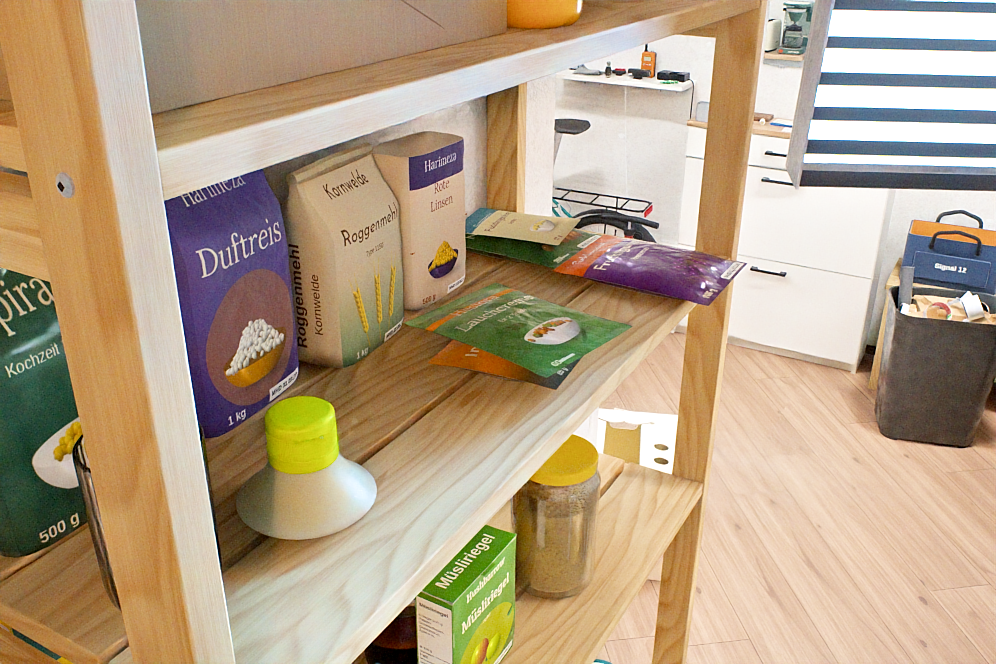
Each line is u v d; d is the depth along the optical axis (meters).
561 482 0.898
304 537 0.553
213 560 0.382
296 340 0.773
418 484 0.625
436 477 0.633
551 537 0.926
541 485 0.958
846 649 2.394
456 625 0.777
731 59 0.946
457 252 0.916
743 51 0.937
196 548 0.371
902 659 2.361
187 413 0.350
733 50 0.942
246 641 0.491
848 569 2.683
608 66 3.923
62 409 0.545
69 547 0.561
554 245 0.997
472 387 0.749
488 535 0.845
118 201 0.302
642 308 0.895
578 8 0.613
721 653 2.382
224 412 0.671
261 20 0.404
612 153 4.229
